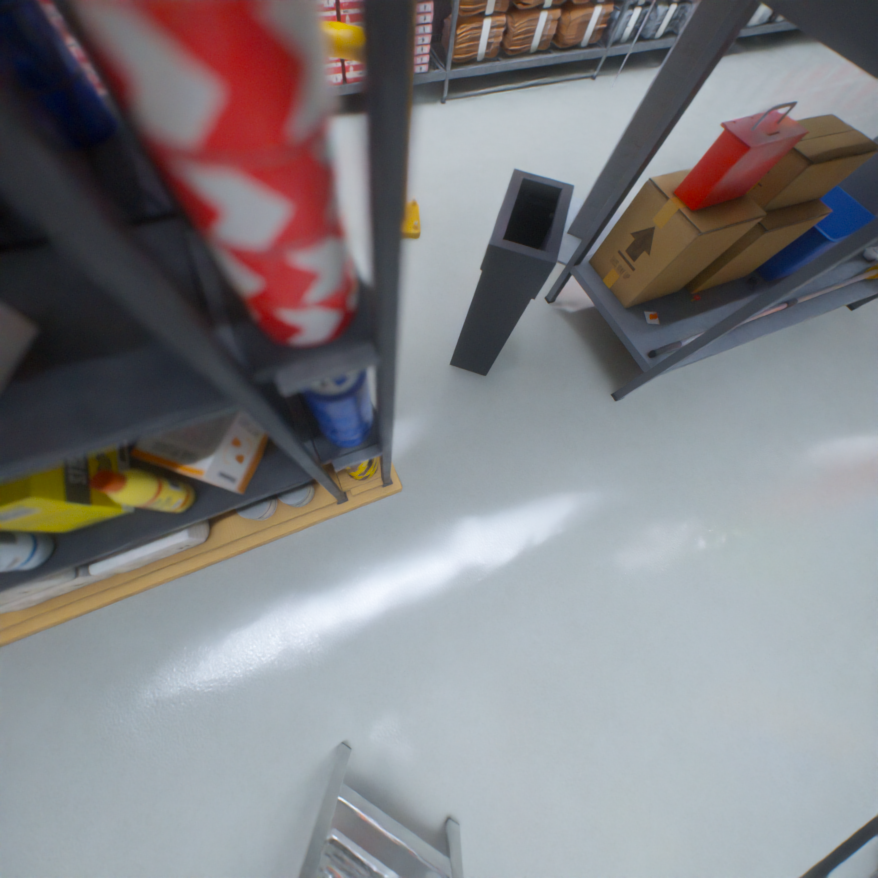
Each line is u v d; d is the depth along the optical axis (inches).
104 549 19.86
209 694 30.22
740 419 43.96
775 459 42.18
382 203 6.30
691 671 33.21
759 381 46.33
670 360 35.05
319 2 5.11
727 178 28.77
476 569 35.38
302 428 23.40
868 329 51.06
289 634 32.25
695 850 28.45
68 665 30.35
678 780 30.07
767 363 47.54
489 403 42.53
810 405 45.42
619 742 30.80
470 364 42.43
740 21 22.68
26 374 10.29
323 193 7.14
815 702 32.91
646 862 27.99
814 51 83.39
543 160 61.04
